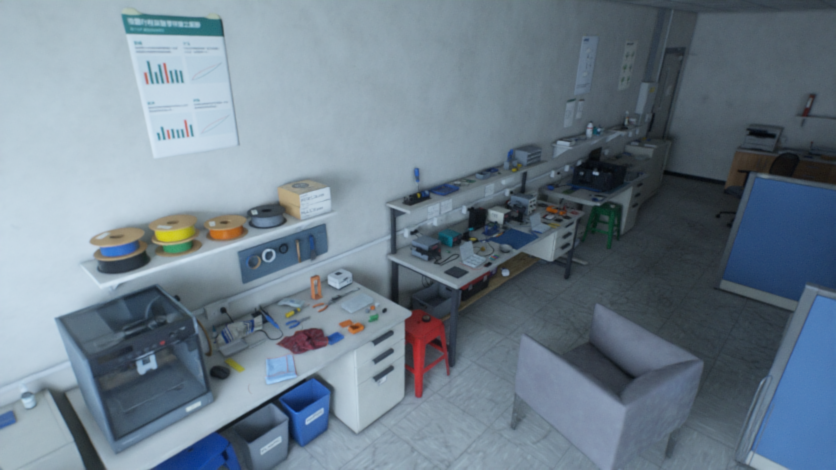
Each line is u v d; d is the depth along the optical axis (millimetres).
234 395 2152
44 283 1977
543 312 4191
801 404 2444
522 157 4389
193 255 2134
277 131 2567
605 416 2238
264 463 2581
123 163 2060
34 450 1795
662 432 2480
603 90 5665
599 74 5446
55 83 1814
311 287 2912
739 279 4477
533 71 4354
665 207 6848
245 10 2256
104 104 1947
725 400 3226
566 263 4707
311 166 2802
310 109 2682
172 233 2091
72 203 1966
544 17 4224
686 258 5278
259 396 2149
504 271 4459
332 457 2727
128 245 1973
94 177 1996
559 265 4775
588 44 5006
